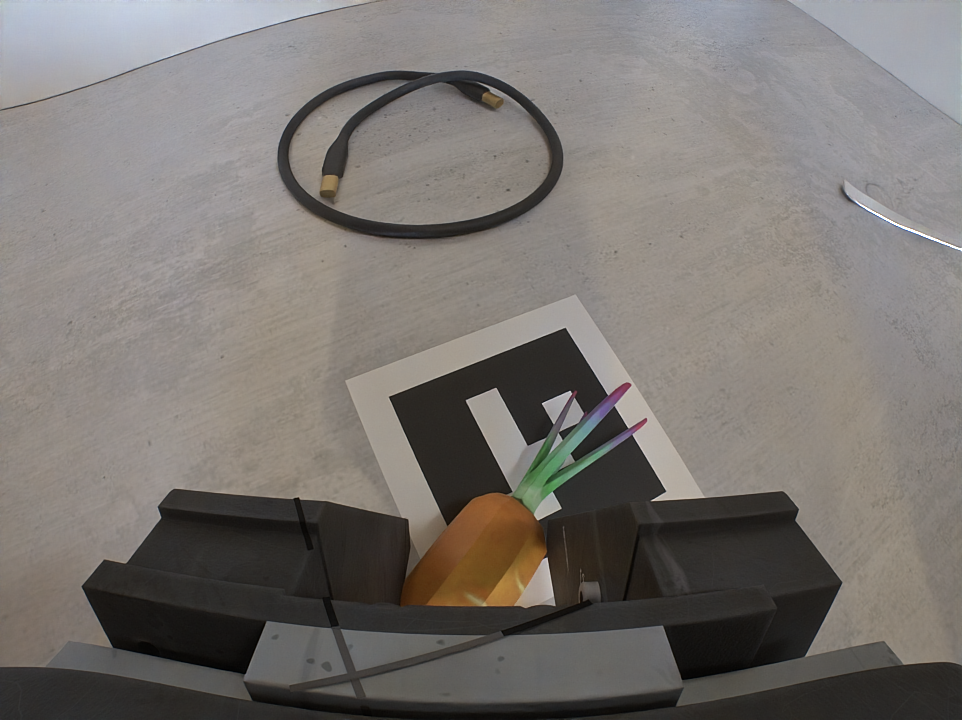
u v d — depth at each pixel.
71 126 0.258
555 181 0.246
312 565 0.063
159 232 0.219
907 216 0.282
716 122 0.299
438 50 0.310
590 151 0.268
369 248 0.222
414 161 0.252
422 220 0.232
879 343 0.223
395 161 0.251
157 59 0.295
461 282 0.217
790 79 0.353
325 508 0.069
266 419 0.180
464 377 0.195
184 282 0.206
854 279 0.243
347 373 0.192
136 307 0.198
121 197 0.229
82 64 0.269
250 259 0.214
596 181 0.256
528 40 0.326
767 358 0.212
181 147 0.249
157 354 0.188
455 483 0.175
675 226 0.245
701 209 0.254
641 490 0.179
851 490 0.183
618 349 0.207
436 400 0.189
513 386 0.195
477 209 0.238
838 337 0.222
